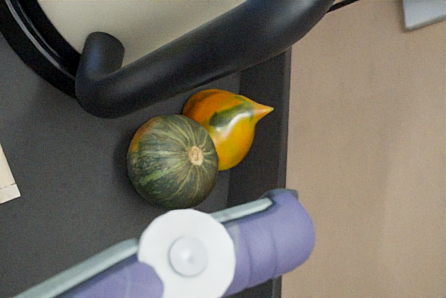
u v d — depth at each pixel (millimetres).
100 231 286
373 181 339
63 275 63
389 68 371
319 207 360
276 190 85
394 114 351
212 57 160
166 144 277
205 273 68
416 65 355
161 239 68
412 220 309
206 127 347
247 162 409
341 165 363
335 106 391
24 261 241
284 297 348
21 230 243
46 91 272
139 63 182
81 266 64
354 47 403
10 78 254
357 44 403
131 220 309
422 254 296
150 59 178
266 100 425
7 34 250
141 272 64
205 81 172
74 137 282
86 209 280
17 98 255
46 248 253
